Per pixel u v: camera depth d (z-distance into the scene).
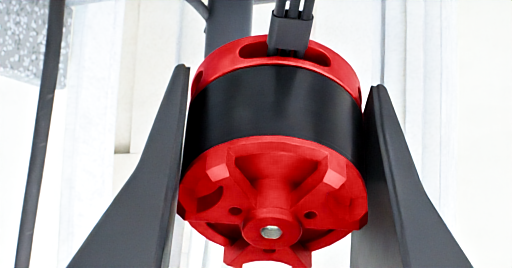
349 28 1.573
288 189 0.169
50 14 0.361
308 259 0.183
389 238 0.164
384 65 1.588
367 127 0.185
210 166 0.160
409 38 1.562
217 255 0.547
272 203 0.166
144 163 0.159
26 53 0.596
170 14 1.733
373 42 1.558
